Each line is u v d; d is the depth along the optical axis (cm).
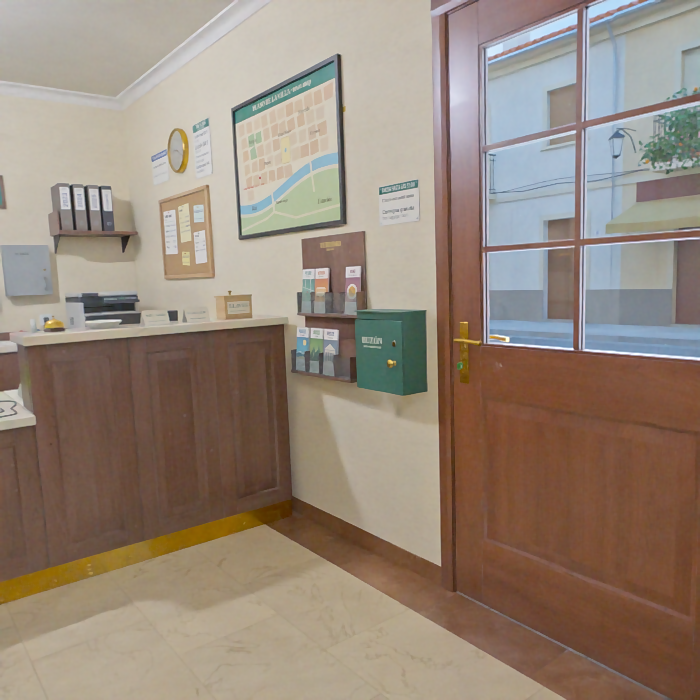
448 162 226.5
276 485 326.8
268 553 290.0
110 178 486.1
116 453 274.3
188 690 194.2
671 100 163.7
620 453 186.0
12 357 408.7
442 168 227.7
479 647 211.2
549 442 205.6
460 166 222.4
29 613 243.9
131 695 192.8
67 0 313.9
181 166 403.2
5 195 443.5
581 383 193.4
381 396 271.9
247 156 339.6
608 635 195.6
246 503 315.7
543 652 207.2
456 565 246.3
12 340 260.6
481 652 208.4
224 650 214.7
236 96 343.6
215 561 283.6
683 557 174.8
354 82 263.3
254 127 330.4
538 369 205.5
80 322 438.6
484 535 233.2
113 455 273.4
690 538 173.0
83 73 421.7
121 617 238.5
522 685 191.0
